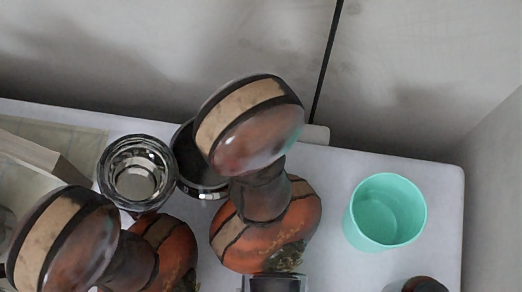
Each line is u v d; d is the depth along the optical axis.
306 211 0.471
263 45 0.574
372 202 0.586
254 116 0.281
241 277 0.567
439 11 0.461
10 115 0.640
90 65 0.711
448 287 0.556
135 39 0.613
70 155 0.619
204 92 0.734
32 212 0.270
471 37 0.491
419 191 0.491
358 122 0.743
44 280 0.263
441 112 0.663
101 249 0.285
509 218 0.538
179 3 0.521
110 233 0.291
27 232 0.265
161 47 0.621
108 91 0.795
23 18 0.610
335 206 0.589
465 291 0.629
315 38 0.541
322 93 0.669
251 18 0.525
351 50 0.552
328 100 0.687
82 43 0.648
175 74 0.691
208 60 0.634
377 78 0.603
